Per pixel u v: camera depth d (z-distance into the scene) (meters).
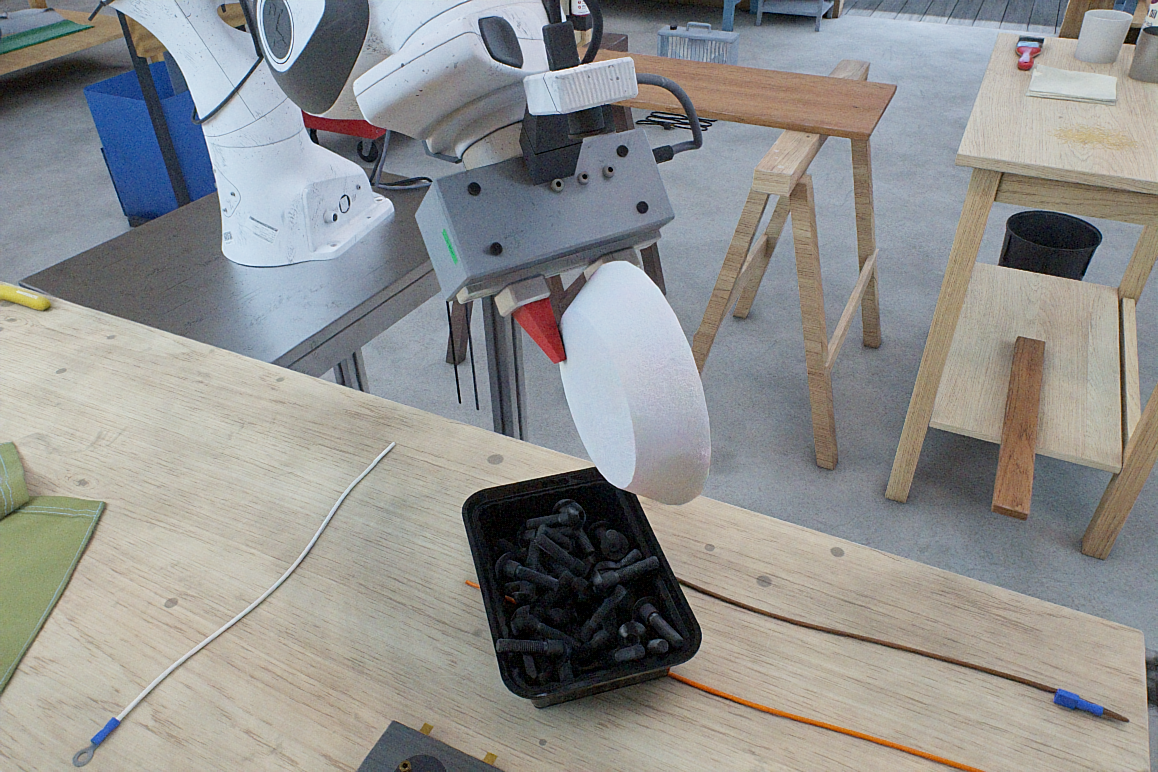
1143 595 1.694
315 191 1.023
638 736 0.494
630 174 0.433
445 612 0.567
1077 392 1.827
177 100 2.813
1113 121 1.532
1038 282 2.194
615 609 0.544
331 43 0.445
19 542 0.620
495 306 1.227
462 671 0.531
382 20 0.434
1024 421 1.719
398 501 0.651
